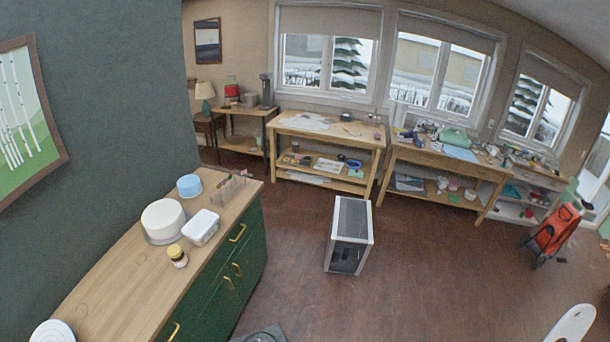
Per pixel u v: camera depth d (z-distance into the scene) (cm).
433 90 211.5
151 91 82.0
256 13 206.6
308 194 249.4
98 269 62.7
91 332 41.3
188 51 254.3
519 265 155.9
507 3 108.8
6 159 26.0
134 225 86.1
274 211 223.7
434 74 201.9
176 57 89.3
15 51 20.0
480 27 144.5
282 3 194.8
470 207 201.9
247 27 218.8
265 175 276.1
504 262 162.6
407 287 153.4
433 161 189.1
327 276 163.9
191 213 97.3
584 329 38.2
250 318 130.8
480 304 130.6
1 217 25.0
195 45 244.4
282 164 251.6
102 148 64.6
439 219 220.1
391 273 165.6
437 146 183.5
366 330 125.8
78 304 47.4
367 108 235.1
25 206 34.4
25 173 33.3
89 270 60.9
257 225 128.2
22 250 31.9
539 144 186.6
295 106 260.9
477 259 170.5
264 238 146.3
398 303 142.1
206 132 272.5
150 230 76.6
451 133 205.4
